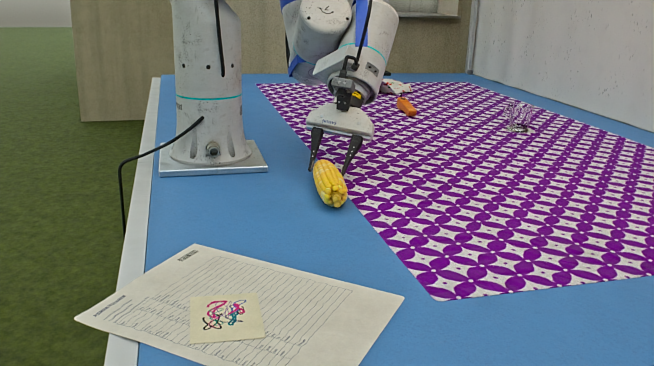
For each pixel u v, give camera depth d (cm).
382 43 108.8
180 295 65.1
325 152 122.6
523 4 207.4
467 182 106.7
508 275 72.2
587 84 177.2
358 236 82.3
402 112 164.3
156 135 131.9
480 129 147.7
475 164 117.8
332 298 65.7
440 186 104.0
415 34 270.6
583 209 95.2
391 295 66.7
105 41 513.4
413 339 58.6
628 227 88.3
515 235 84.2
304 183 103.4
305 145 127.7
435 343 58.0
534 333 60.1
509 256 77.4
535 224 88.4
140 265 72.4
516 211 93.4
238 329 59.0
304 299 65.3
